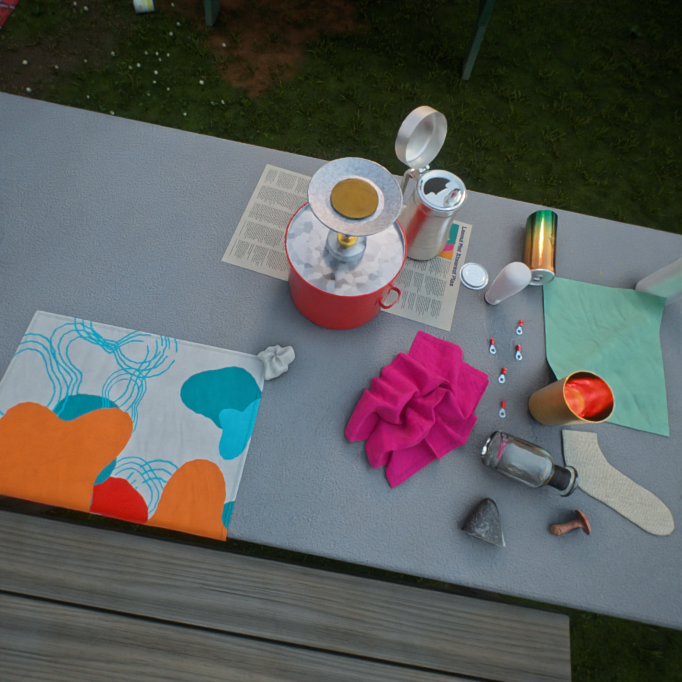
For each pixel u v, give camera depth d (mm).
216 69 1901
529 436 646
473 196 810
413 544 577
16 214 714
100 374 625
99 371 627
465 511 598
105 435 595
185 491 577
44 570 773
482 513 577
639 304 742
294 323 682
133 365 634
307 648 768
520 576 573
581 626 1205
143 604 766
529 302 733
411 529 583
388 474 600
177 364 641
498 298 693
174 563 794
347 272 574
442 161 1809
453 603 808
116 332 651
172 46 1932
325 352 668
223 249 722
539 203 1767
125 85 1820
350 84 1936
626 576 584
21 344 632
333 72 1956
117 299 672
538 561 582
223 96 1844
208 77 1874
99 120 803
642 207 1806
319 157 1762
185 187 763
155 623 758
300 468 601
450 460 622
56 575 771
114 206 735
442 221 643
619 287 760
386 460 613
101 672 725
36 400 604
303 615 780
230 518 569
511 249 771
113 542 798
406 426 616
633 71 2136
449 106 1936
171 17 2003
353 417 612
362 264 580
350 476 602
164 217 736
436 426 625
